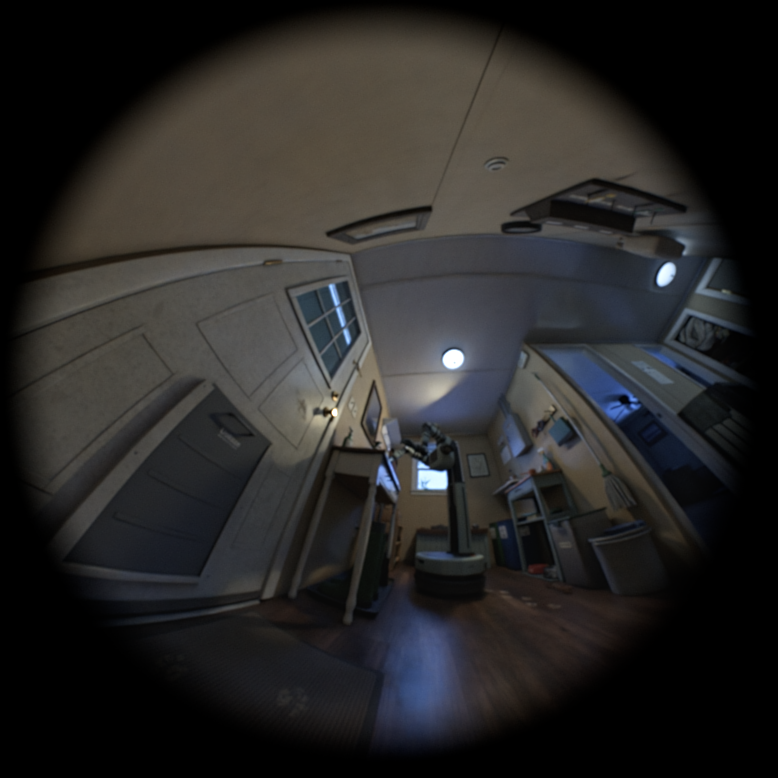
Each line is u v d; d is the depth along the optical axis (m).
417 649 0.179
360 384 1.493
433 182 0.285
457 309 1.546
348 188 0.276
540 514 0.942
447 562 0.658
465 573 0.581
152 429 0.167
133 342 0.144
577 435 0.809
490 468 2.235
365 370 1.656
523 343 1.557
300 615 0.257
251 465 0.402
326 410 0.890
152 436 0.165
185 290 0.235
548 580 0.447
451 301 1.506
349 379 1.251
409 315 1.689
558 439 0.973
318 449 0.783
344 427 1.120
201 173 0.083
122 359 0.127
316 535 0.640
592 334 1.234
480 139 0.121
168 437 0.198
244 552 0.293
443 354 1.926
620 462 0.435
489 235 0.998
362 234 0.739
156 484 0.153
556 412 1.070
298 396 0.689
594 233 0.445
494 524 1.388
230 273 0.348
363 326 1.654
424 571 0.679
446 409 2.551
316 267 0.814
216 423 0.317
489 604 0.384
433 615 0.355
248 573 0.272
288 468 0.573
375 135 0.125
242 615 0.164
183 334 0.246
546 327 1.396
